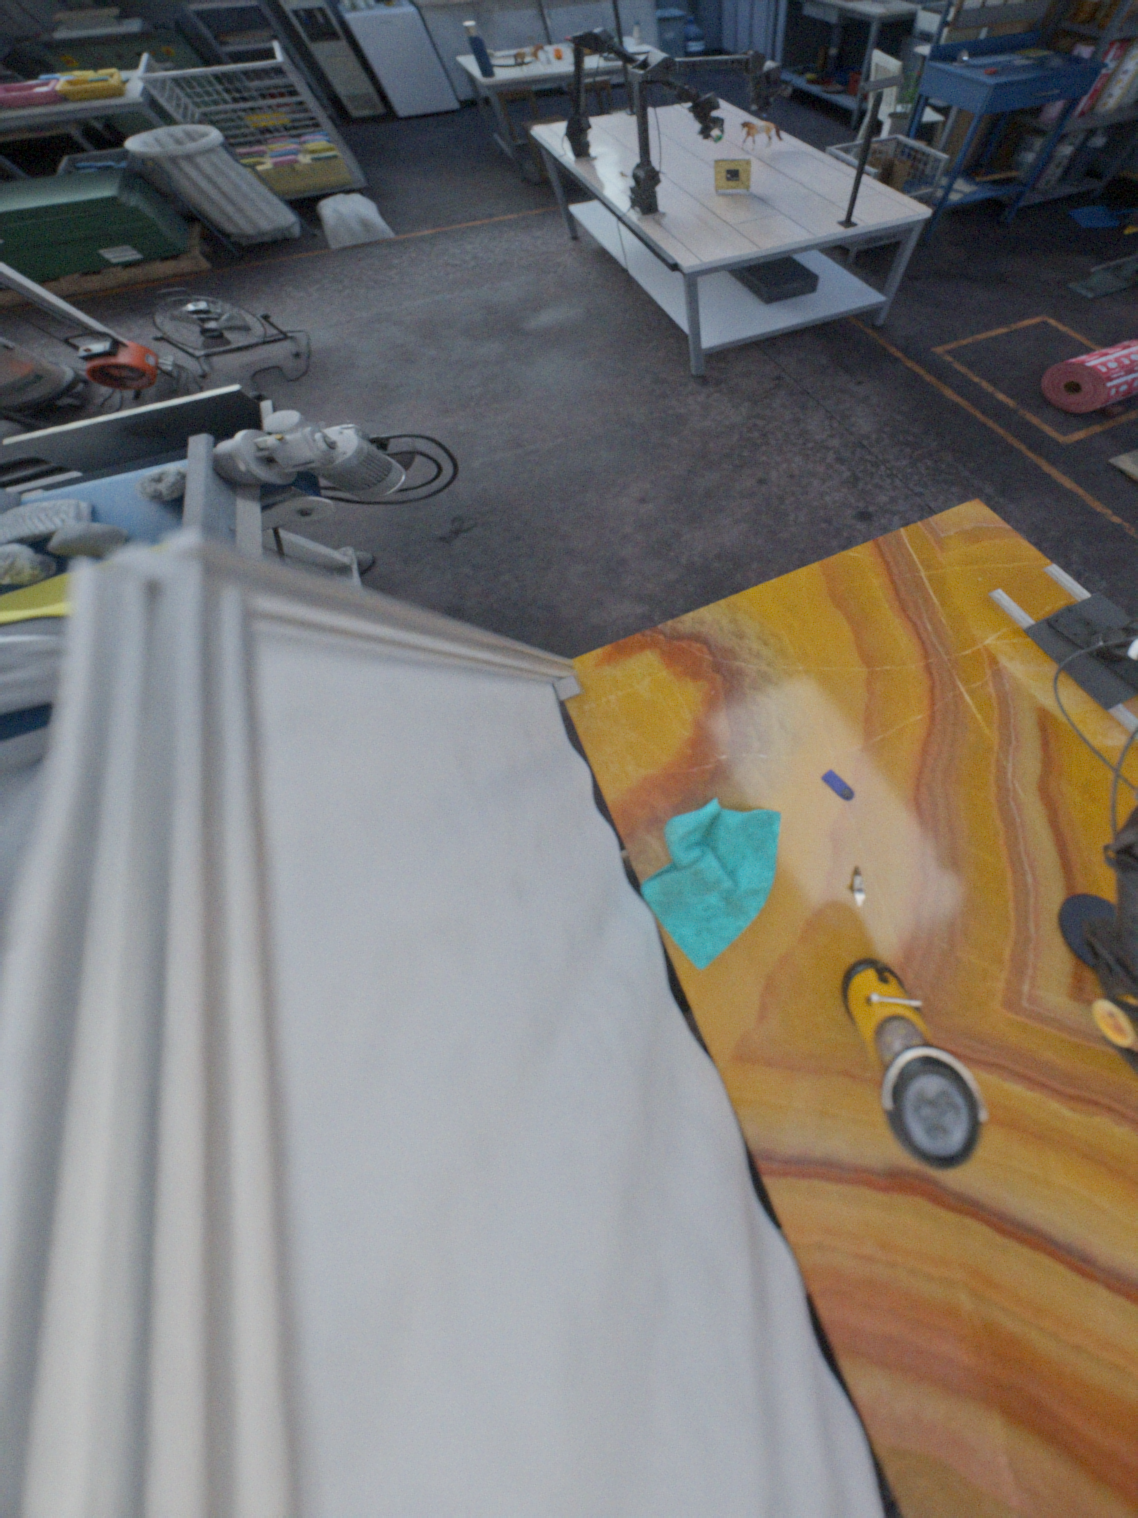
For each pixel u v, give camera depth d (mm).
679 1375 344
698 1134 537
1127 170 3415
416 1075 288
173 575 264
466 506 2050
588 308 2884
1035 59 2610
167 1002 167
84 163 3298
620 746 880
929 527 1146
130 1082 162
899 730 891
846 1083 642
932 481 2100
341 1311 200
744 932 731
